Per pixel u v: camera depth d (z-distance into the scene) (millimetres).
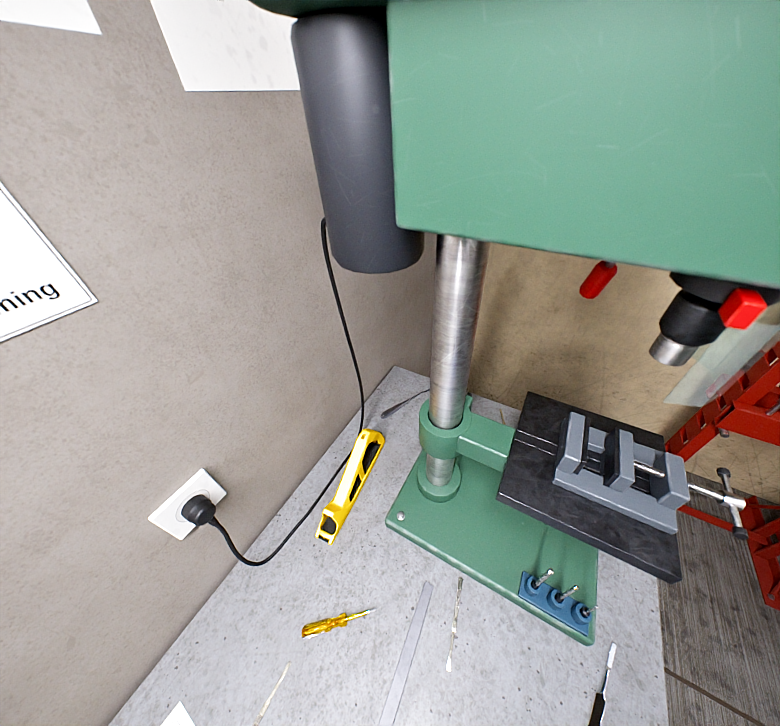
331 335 663
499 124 192
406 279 919
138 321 336
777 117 141
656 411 1507
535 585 488
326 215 320
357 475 722
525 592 511
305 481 714
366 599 544
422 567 579
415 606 535
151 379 365
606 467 385
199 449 453
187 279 368
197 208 355
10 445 276
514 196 213
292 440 651
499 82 180
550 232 215
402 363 1100
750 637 1137
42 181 247
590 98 166
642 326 1302
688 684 1055
